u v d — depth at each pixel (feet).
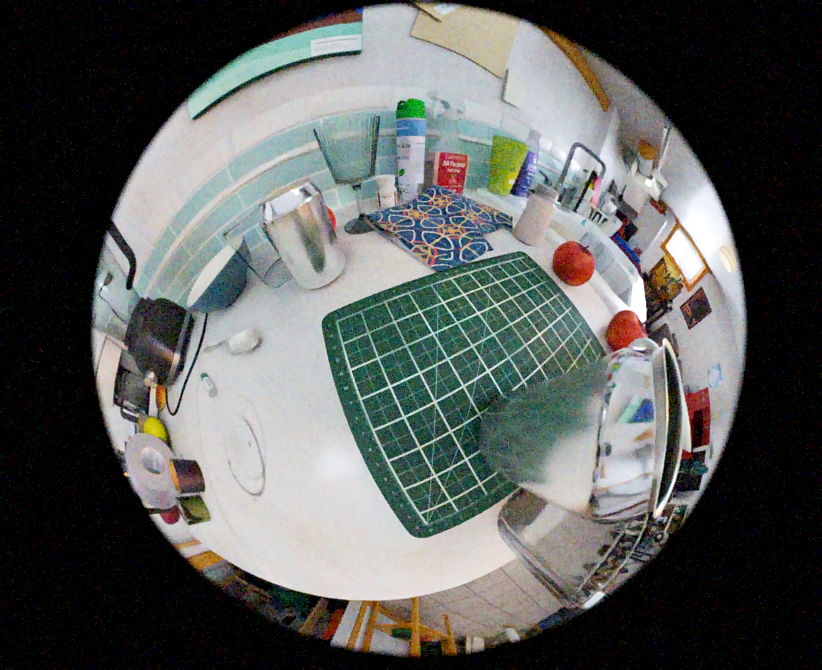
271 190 0.540
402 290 0.527
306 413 0.346
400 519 0.222
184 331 0.344
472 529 0.205
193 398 0.257
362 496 0.255
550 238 0.779
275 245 0.327
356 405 0.359
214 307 0.386
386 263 0.606
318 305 0.509
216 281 0.337
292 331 0.459
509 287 0.553
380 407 0.360
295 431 0.317
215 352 0.391
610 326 0.438
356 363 0.410
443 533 0.204
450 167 0.784
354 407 0.357
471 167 0.991
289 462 0.270
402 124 0.458
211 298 0.344
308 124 0.307
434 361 0.418
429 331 0.459
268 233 0.285
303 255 0.386
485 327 0.469
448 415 0.355
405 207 0.769
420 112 0.388
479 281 0.558
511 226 0.801
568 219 1.234
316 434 0.322
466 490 0.263
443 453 0.311
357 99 0.277
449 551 0.166
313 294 0.533
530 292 0.549
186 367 0.313
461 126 0.614
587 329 0.478
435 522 0.219
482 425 0.303
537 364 0.414
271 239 0.306
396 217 0.722
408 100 0.308
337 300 0.519
